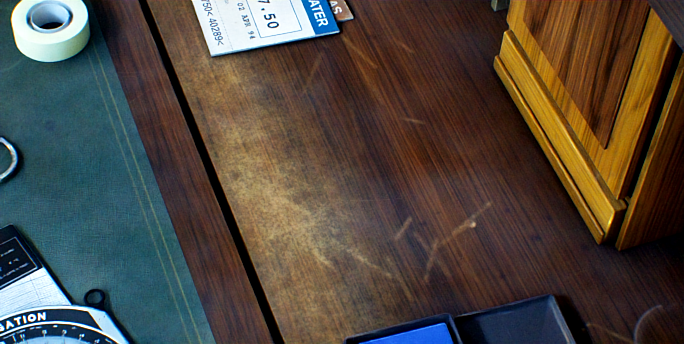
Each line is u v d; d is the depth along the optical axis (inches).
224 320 35.16
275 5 42.07
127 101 39.56
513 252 36.97
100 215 37.00
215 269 36.11
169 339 34.71
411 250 36.83
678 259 37.13
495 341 35.06
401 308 35.67
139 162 38.18
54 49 39.97
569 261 36.89
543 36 37.19
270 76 40.46
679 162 34.74
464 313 35.68
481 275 36.45
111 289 35.55
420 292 36.01
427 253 36.80
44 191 37.40
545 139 38.76
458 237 37.18
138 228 36.79
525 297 36.09
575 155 37.40
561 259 36.92
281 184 37.98
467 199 38.01
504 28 42.22
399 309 35.64
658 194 35.58
